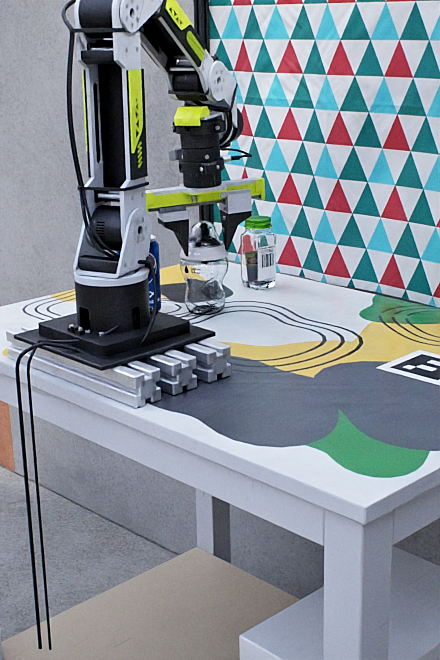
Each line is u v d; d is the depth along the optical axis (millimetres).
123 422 1210
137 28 1240
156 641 1758
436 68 1501
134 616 1832
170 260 2282
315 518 1024
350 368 1327
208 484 1136
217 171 1482
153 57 1401
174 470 1175
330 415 1175
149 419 1175
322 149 1686
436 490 1060
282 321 1533
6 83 2574
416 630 1386
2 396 1424
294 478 1020
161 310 1603
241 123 1539
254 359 1369
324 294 1673
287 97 1719
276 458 1066
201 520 2038
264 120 1761
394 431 1127
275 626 1402
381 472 1029
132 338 1267
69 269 2562
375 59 1579
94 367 1223
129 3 1218
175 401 1227
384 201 1628
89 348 1262
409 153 1572
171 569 1983
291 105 1718
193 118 1444
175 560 2016
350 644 1028
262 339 1451
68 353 1262
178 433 1138
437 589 1482
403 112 1563
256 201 1819
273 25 1701
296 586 2229
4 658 1720
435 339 1435
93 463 2681
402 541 1984
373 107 1602
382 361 1351
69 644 1754
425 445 1090
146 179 2278
